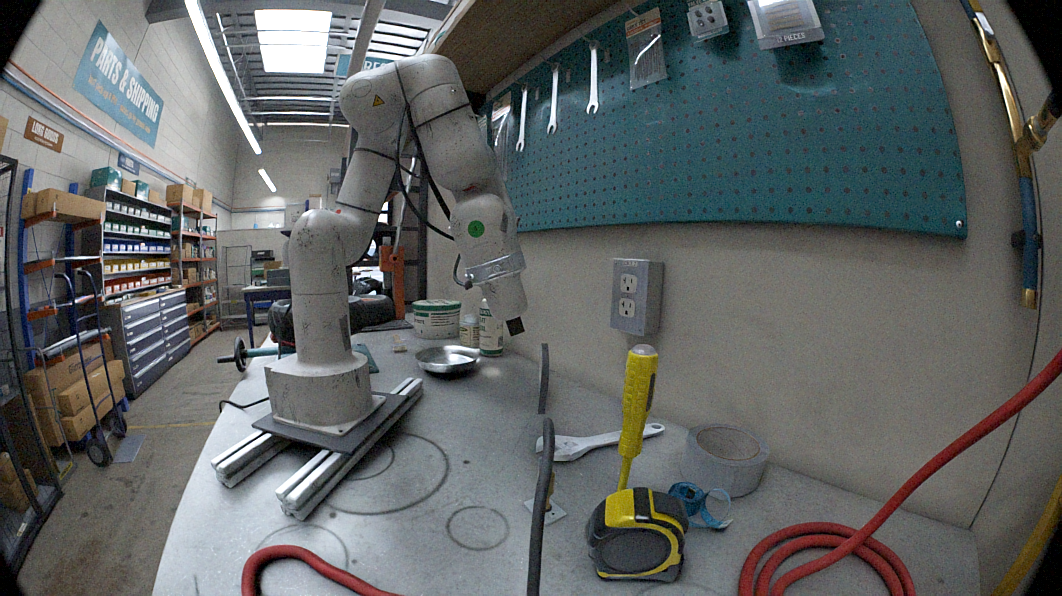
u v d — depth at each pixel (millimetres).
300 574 187
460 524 287
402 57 4705
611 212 573
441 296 1399
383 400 473
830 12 186
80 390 859
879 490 221
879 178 213
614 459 409
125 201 1747
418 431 468
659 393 535
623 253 584
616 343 614
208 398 2078
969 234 129
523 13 557
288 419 370
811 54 236
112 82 944
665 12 395
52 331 763
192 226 3955
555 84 600
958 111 99
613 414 544
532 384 681
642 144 496
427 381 673
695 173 425
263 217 6830
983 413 110
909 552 124
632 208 532
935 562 88
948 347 164
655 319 519
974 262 128
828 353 303
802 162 292
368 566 217
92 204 1017
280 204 7031
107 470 798
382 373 702
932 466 107
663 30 410
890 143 189
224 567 159
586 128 599
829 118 247
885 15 122
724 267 425
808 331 326
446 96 353
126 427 1178
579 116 610
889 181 203
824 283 305
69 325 999
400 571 219
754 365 393
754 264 386
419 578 215
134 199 1808
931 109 127
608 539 211
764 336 380
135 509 714
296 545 218
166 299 2477
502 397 611
